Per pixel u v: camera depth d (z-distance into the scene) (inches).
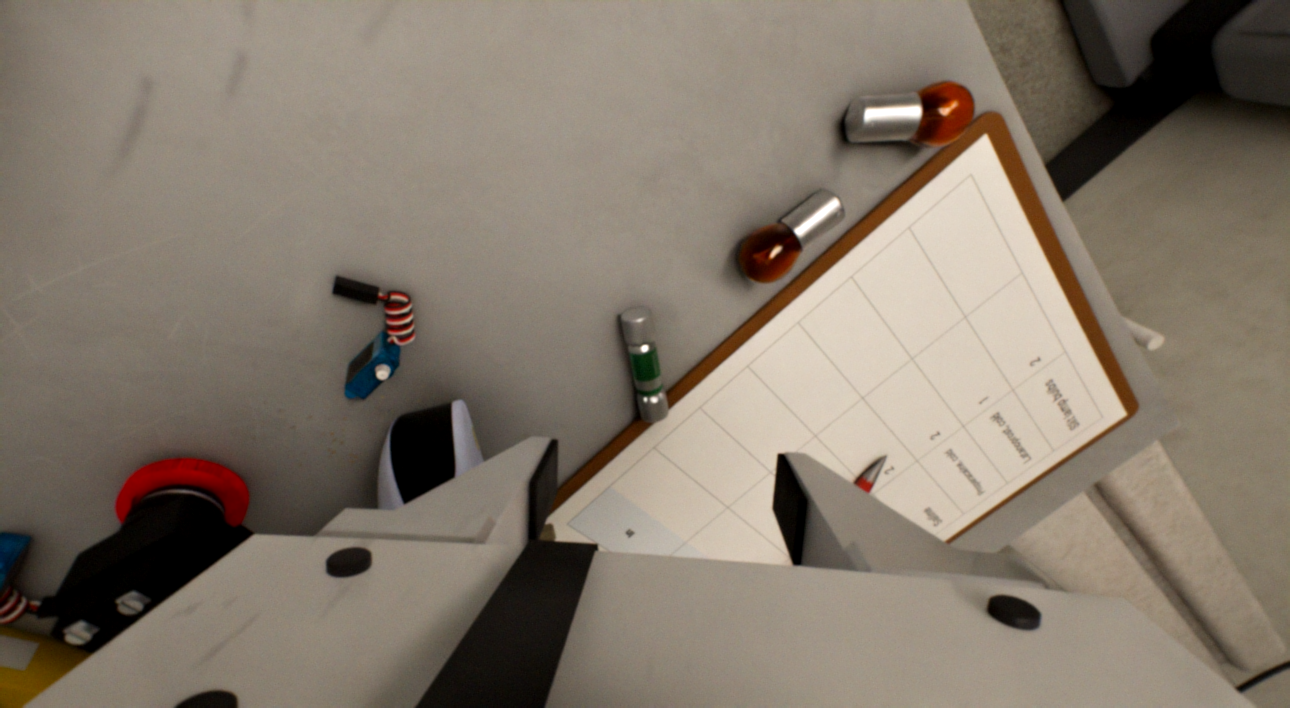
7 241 8.71
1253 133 45.59
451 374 11.08
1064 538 21.71
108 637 9.06
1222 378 39.09
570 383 11.77
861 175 11.12
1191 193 46.01
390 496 9.04
